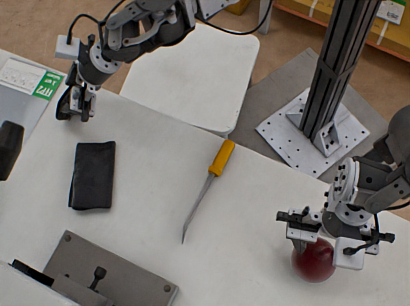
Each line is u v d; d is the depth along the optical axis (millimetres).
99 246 737
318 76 998
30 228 770
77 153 792
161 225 777
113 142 806
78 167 782
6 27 1923
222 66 1162
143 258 760
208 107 1125
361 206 527
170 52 1173
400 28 1689
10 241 763
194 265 758
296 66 1318
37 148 815
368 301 746
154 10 621
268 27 1899
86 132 826
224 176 805
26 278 198
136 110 841
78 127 829
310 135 1229
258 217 784
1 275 197
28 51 1881
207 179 803
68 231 742
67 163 807
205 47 1180
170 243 768
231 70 1159
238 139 1243
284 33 1922
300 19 1948
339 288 751
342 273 759
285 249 769
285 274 757
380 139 532
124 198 790
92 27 1919
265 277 755
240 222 781
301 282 753
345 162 522
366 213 566
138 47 651
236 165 811
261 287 750
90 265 726
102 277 670
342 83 984
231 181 802
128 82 1144
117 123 832
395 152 493
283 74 1308
